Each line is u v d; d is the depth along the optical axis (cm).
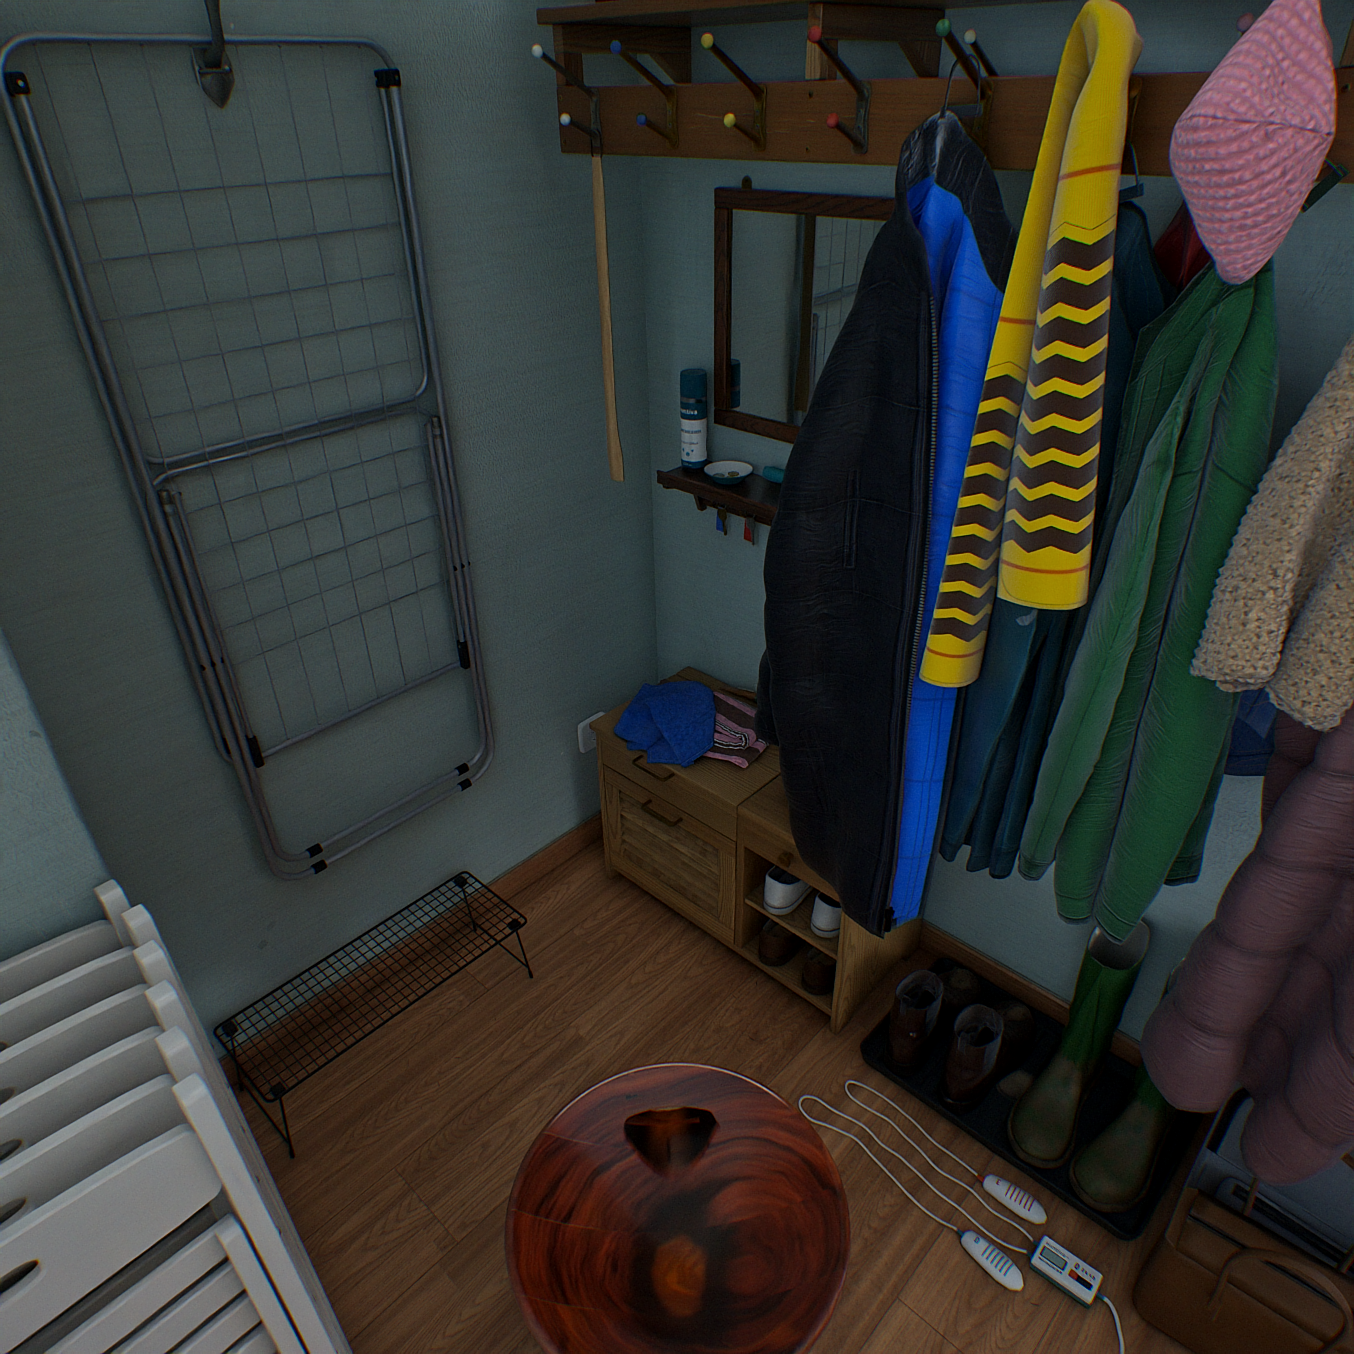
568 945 213.1
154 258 126.7
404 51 140.7
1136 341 109.5
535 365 178.0
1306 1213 143.7
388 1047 191.4
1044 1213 159.6
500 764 209.0
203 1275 97.8
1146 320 108.2
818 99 119.8
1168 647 110.7
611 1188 123.8
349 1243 159.0
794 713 139.5
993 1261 152.5
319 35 131.7
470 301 163.3
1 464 122.4
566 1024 195.2
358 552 164.7
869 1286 151.7
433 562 176.9
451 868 209.3
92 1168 86.1
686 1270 116.7
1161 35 116.7
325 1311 116.0
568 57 145.8
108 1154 86.9
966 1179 166.1
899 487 116.6
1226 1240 136.1
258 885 174.0
